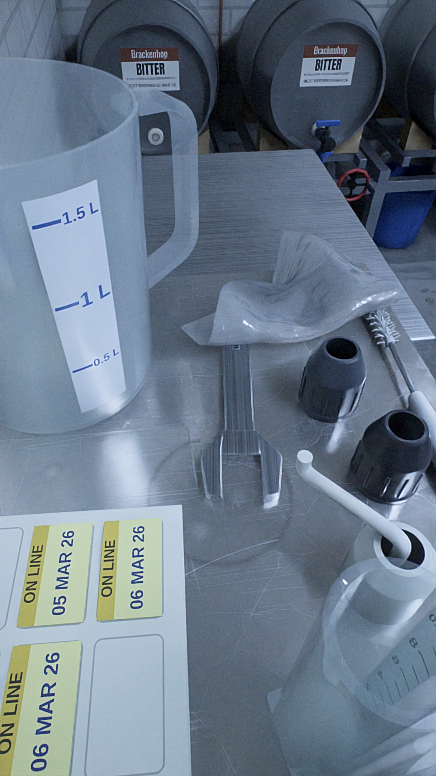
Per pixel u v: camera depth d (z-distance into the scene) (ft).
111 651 0.735
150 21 4.047
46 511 0.888
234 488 0.927
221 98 6.282
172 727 0.674
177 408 1.053
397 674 0.540
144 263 0.888
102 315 0.819
